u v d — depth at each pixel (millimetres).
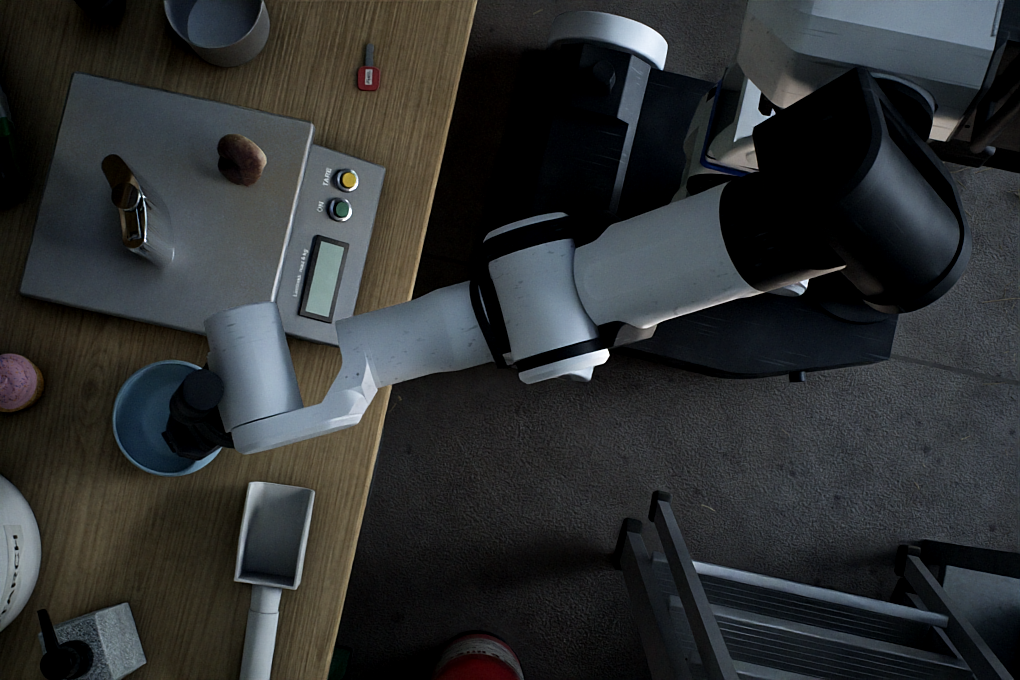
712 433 2357
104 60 1509
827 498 2349
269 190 1421
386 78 1510
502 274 1133
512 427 2355
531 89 2410
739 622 1860
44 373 1477
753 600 2094
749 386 2365
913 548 2200
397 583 2329
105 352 1479
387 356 1152
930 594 2036
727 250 1030
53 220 1417
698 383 2365
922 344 2375
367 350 1150
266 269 1414
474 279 1164
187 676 1449
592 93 2193
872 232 970
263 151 1425
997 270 2388
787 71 1039
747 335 2203
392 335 1151
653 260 1073
